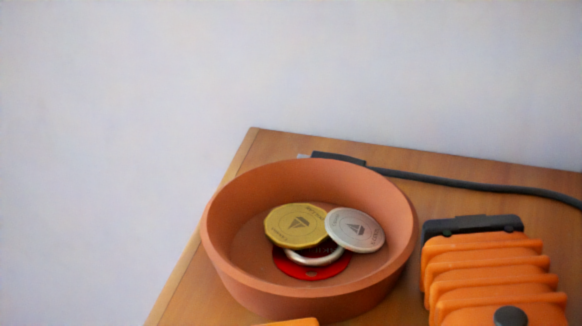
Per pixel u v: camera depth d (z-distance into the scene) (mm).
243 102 446
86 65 456
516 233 347
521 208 400
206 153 469
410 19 400
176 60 441
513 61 399
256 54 429
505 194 408
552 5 381
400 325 348
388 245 373
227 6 418
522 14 386
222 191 377
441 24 398
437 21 397
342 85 427
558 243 383
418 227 360
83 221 517
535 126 414
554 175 418
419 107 423
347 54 417
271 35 421
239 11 418
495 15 389
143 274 529
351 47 414
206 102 451
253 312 354
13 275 557
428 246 340
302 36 417
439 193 409
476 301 318
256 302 344
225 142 462
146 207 500
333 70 423
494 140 423
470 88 411
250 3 414
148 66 447
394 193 376
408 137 434
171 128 465
